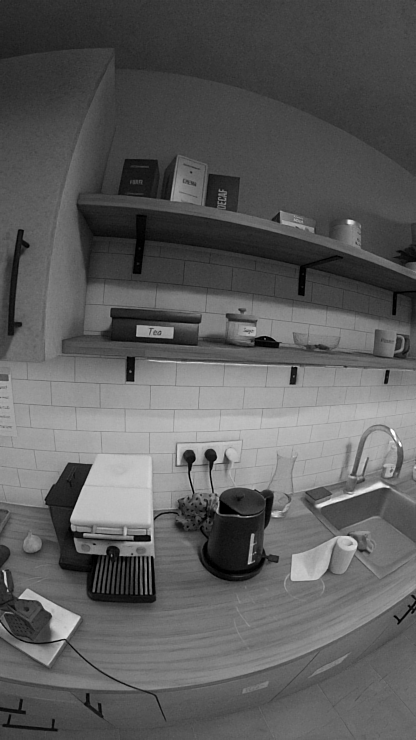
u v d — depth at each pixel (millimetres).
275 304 852
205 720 400
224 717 419
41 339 372
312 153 828
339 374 970
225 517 558
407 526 832
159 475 815
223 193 623
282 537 725
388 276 789
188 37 447
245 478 911
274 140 779
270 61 544
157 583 517
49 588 412
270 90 700
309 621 407
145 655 304
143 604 444
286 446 942
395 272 724
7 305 345
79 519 398
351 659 527
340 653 441
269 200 806
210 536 613
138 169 544
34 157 314
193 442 838
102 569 488
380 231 966
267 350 626
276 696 439
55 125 311
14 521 595
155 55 524
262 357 611
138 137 653
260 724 376
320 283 893
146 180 551
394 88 504
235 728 361
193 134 699
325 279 897
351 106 688
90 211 491
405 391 1122
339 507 915
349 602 445
